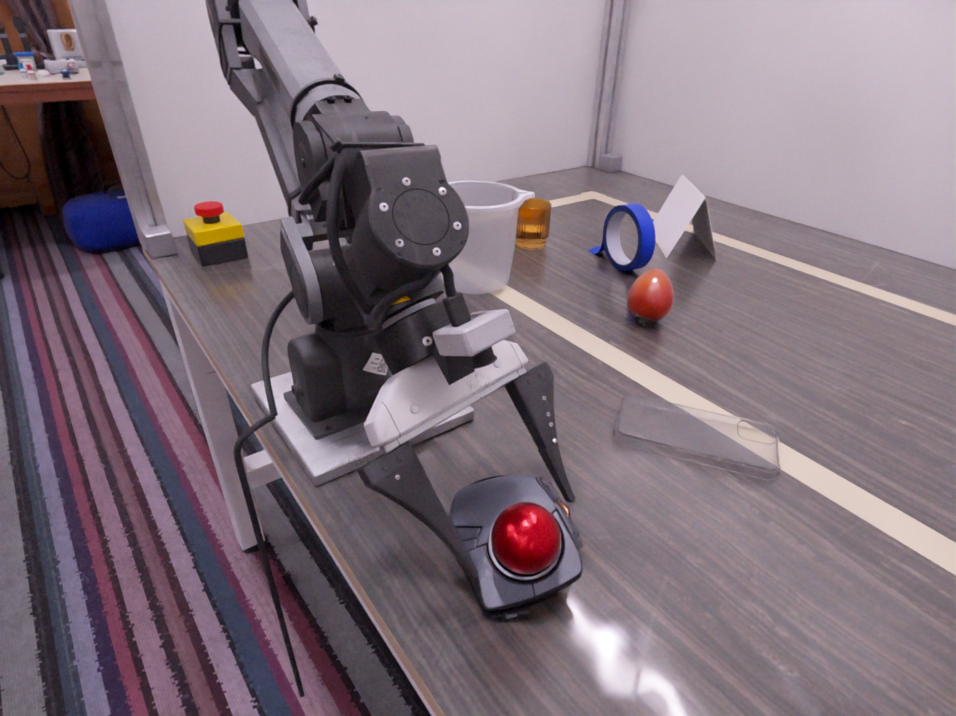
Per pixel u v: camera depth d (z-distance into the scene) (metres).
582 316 0.759
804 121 1.051
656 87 1.272
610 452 0.531
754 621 0.389
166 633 1.117
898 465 0.527
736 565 0.428
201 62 0.873
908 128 0.929
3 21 2.709
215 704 1.008
